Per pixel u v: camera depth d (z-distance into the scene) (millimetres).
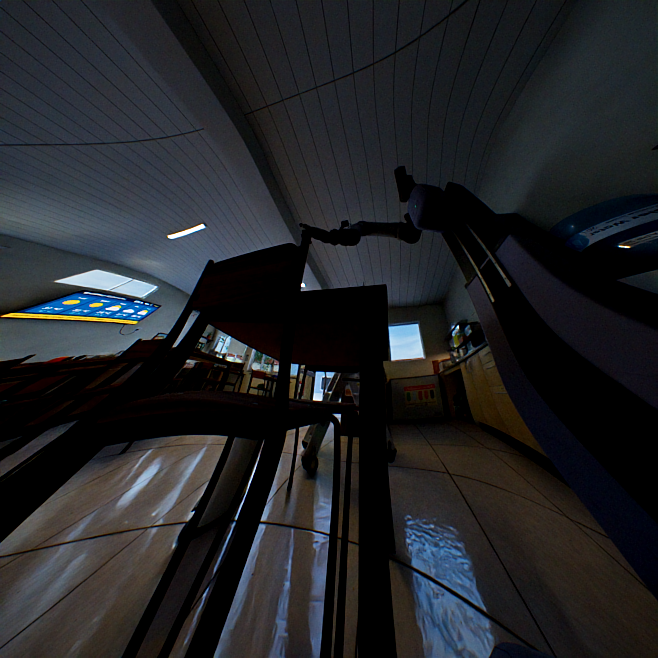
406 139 1586
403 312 4546
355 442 1350
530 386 277
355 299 426
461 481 772
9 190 2180
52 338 2885
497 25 1091
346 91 1249
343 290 430
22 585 632
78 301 2966
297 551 501
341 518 568
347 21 1047
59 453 256
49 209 2335
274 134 1511
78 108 1507
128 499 812
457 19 1060
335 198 2251
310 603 430
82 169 1875
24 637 520
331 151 1730
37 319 2828
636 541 218
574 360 228
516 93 1277
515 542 590
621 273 802
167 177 1827
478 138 1487
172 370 399
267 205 1997
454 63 1152
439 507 631
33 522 868
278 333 547
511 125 1330
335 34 1072
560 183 1048
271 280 352
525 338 293
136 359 1527
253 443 724
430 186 642
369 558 175
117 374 1456
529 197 1241
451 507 639
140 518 704
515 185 1354
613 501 223
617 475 216
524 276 306
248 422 200
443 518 597
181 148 1592
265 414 215
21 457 1740
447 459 955
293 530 544
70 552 676
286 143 1606
